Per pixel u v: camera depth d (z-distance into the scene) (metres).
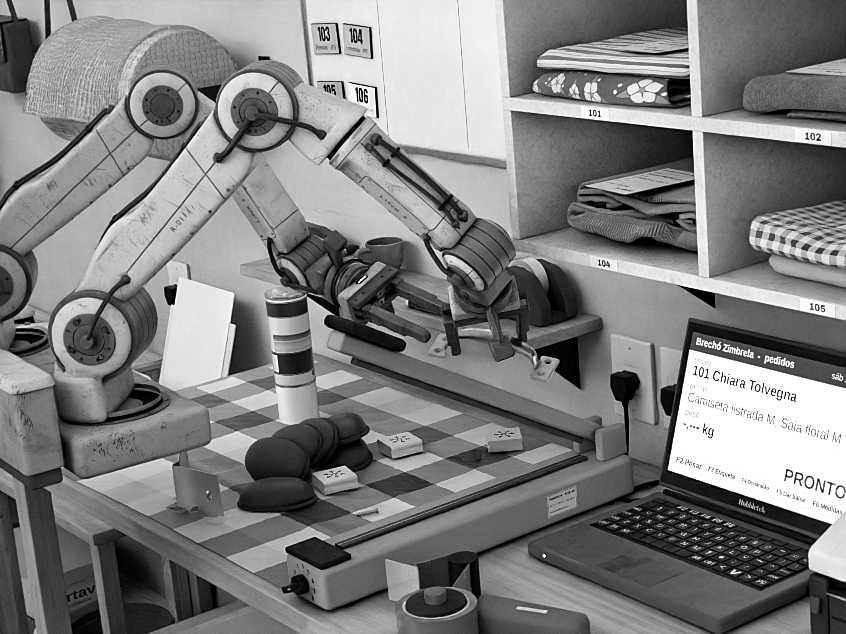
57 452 1.966
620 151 2.144
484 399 2.185
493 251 1.936
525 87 2.037
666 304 2.359
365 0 2.742
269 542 2.291
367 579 2.084
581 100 1.958
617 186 2.001
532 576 2.119
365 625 2.027
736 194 1.831
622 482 2.316
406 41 2.680
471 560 2.044
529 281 2.440
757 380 2.174
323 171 2.980
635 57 1.885
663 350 2.372
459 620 1.904
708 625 1.927
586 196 2.068
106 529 2.988
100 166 2.299
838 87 1.655
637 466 2.447
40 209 2.296
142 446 2.008
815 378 2.102
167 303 3.496
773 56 1.830
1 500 3.365
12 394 1.927
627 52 1.936
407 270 2.830
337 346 2.041
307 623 2.069
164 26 3.317
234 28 3.110
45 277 4.057
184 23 3.252
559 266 2.525
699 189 1.808
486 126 2.567
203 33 3.203
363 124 1.921
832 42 1.881
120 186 3.628
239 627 2.971
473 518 2.170
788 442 2.127
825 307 1.705
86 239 3.825
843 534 1.836
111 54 3.022
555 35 2.051
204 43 3.002
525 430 2.633
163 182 1.958
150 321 2.049
